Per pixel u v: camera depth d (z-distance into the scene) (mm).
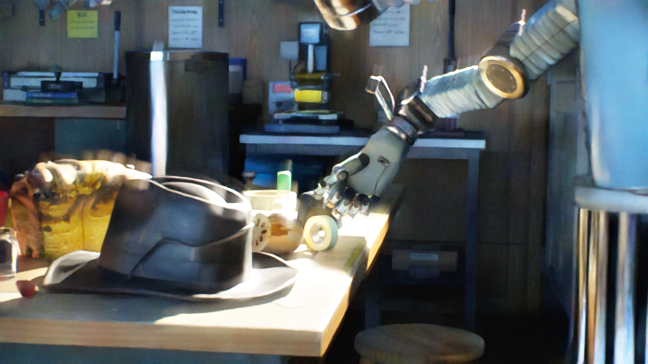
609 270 1193
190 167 2611
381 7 1189
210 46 4800
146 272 1373
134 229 1394
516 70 1657
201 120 2619
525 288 4724
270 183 2604
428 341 2437
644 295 1196
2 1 4903
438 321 4596
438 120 4702
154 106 2552
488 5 4627
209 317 1261
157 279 1367
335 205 1879
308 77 4309
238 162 4404
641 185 1157
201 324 1228
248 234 1428
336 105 4753
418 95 1926
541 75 1695
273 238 1658
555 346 4198
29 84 4495
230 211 1394
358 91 4735
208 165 2643
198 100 2609
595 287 1197
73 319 1246
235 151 4342
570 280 3841
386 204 2351
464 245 4740
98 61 4872
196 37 4798
